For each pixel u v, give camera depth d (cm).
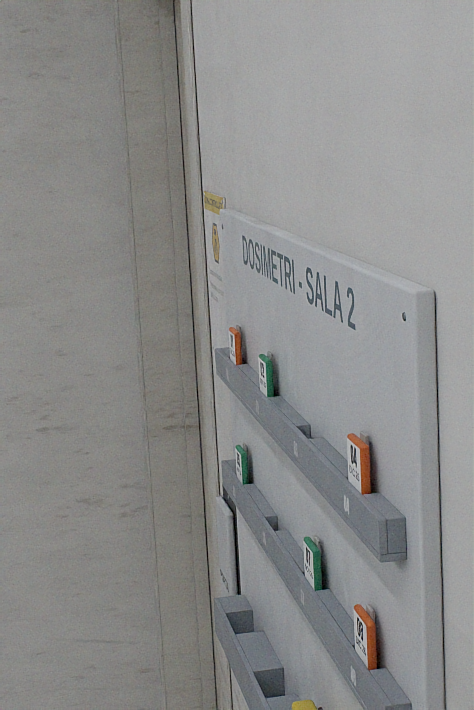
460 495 84.1
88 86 274.0
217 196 164.2
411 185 88.4
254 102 137.9
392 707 93.5
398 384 90.0
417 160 86.7
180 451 282.3
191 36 173.6
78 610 294.4
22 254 277.7
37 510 288.5
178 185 270.5
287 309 123.3
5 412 283.2
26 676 295.0
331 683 118.9
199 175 177.1
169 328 276.9
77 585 293.3
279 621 141.3
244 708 181.6
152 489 282.6
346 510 99.3
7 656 293.3
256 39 134.1
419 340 85.6
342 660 105.1
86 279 281.2
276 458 135.0
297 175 121.4
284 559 125.2
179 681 291.9
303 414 120.5
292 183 123.7
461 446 83.1
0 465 285.1
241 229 143.1
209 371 182.4
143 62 265.9
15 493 286.8
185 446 282.3
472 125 76.3
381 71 92.8
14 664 293.9
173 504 284.1
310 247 112.5
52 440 286.2
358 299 98.2
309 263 112.9
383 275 92.7
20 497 287.2
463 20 76.2
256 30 133.7
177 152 269.3
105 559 293.5
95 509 290.9
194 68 174.5
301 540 126.3
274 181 131.6
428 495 87.7
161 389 279.0
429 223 85.4
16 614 291.9
